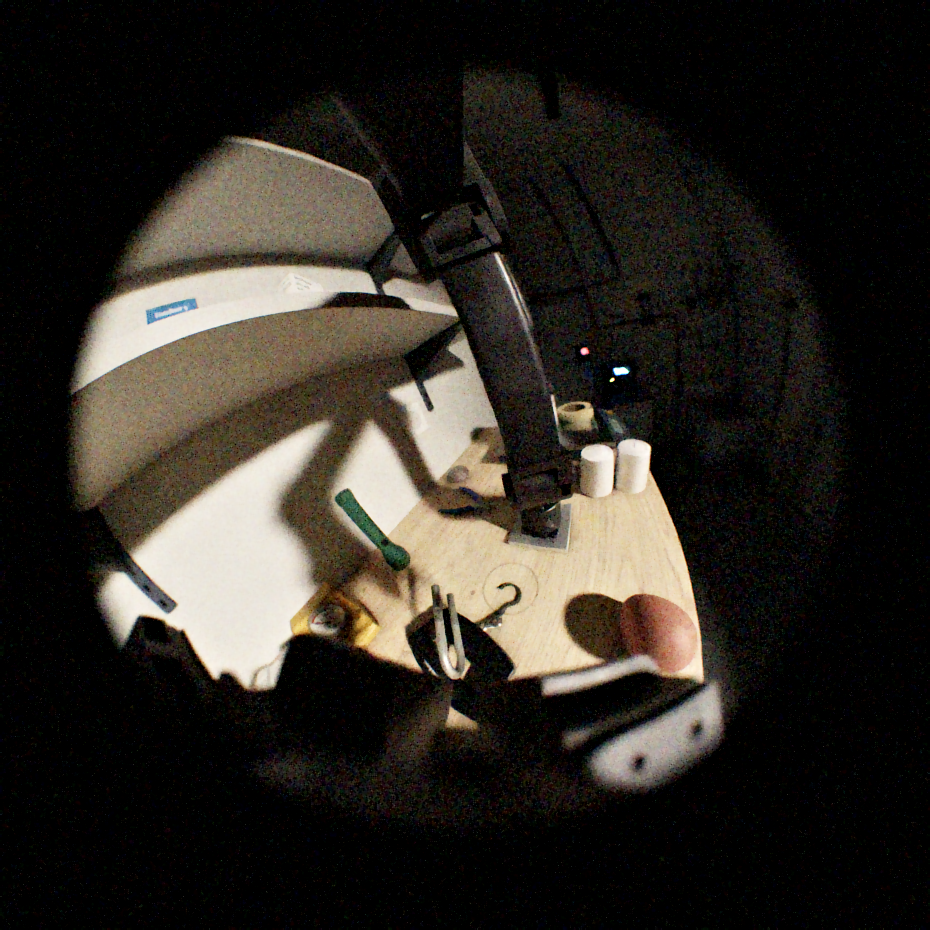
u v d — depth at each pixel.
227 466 0.143
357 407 0.338
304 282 0.135
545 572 0.184
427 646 0.133
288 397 0.225
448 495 0.426
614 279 0.742
